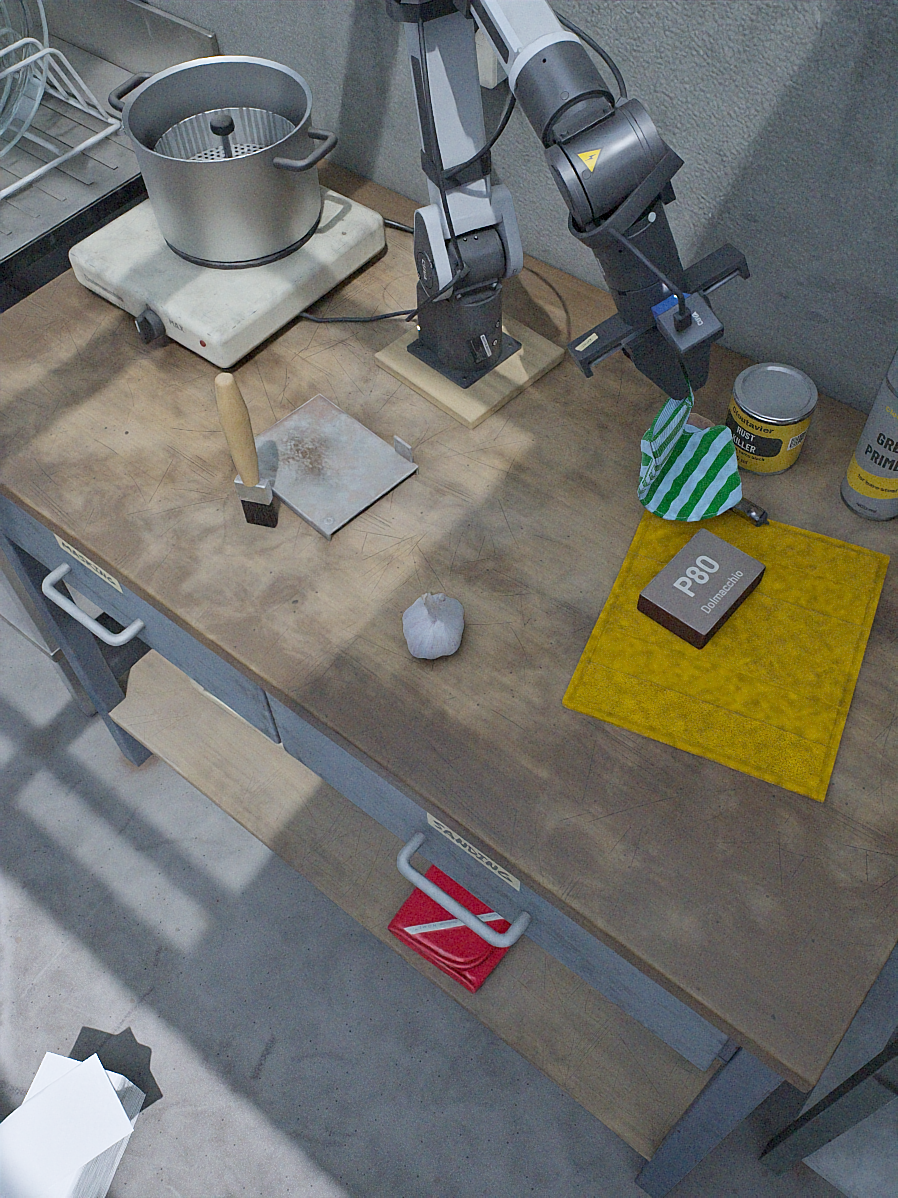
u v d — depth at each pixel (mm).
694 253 1128
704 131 1026
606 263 801
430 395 1134
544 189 1203
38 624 1706
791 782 877
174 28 1415
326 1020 1629
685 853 849
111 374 1181
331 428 1109
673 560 976
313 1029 1622
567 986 1464
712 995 786
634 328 847
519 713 925
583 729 914
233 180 1091
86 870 1776
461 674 949
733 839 854
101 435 1128
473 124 971
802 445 1095
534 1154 1518
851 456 1085
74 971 1681
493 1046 1602
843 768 888
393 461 1080
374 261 1283
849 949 802
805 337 1108
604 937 825
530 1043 1423
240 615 991
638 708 919
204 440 1120
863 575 994
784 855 846
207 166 1075
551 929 927
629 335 851
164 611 1016
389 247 1297
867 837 853
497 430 1118
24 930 1721
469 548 1029
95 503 1074
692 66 989
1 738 1922
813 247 1033
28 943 1708
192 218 1131
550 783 886
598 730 913
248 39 1355
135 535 1049
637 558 1012
